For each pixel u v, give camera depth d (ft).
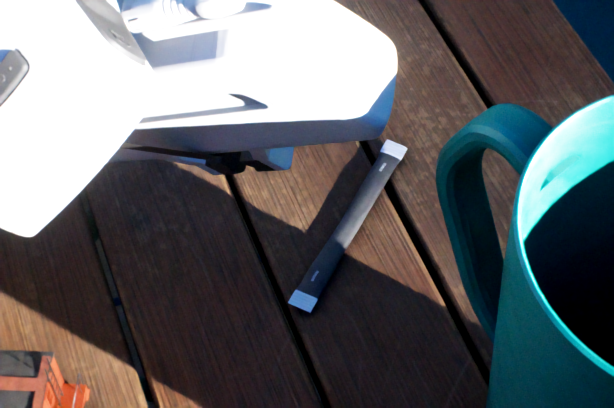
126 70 1.030
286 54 1.172
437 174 1.346
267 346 1.717
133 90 1.038
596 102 1.154
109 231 1.853
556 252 1.340
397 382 1.676
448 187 1.348
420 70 2.060
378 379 1.679
